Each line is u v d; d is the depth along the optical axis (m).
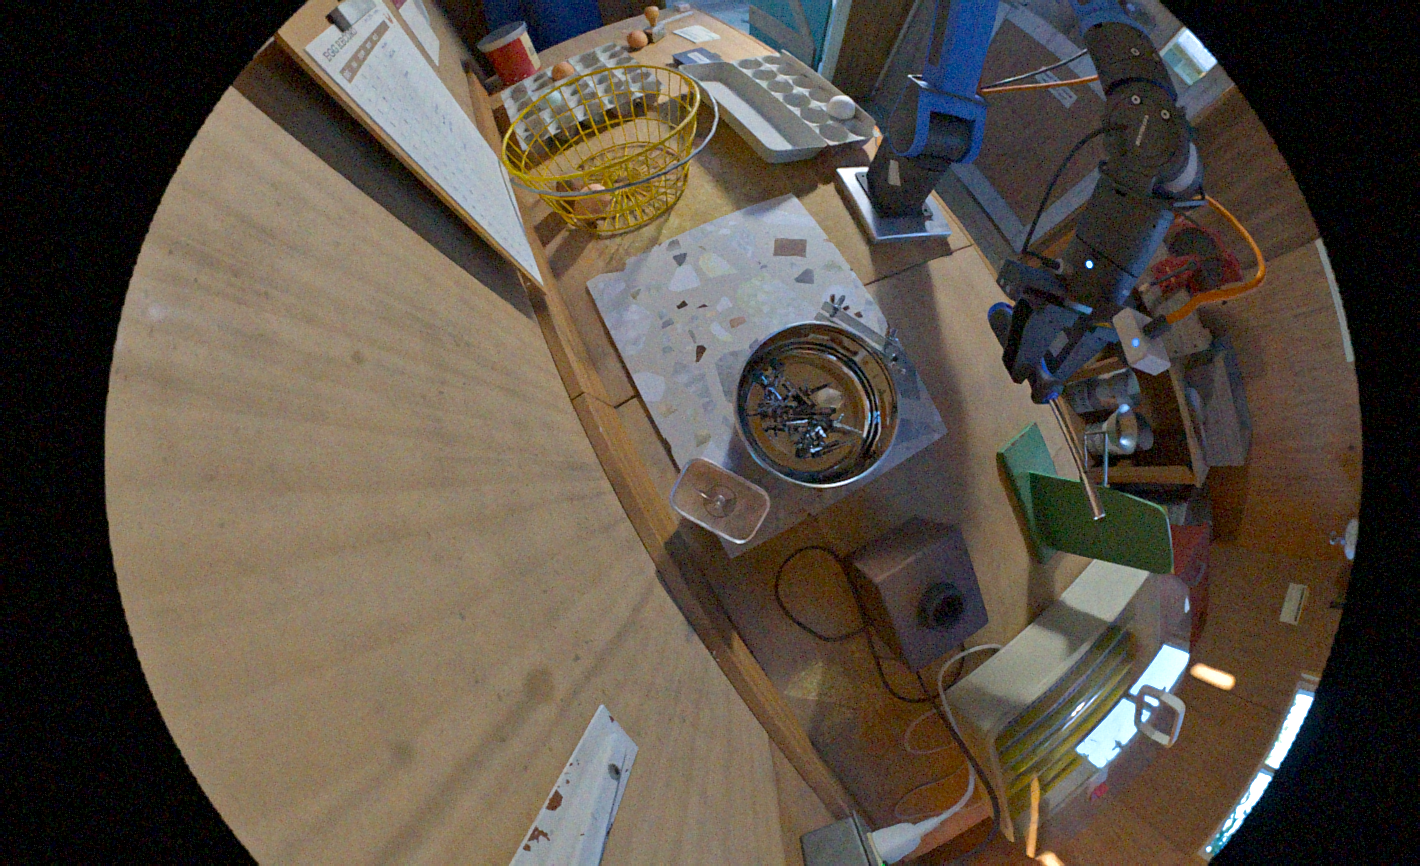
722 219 0.383
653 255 0.381
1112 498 0.242
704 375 0.376
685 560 0.329
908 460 0.377
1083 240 0.139
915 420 0.375
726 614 0.359
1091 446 1.129
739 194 0.389
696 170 0.390
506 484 0.146
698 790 0.132
